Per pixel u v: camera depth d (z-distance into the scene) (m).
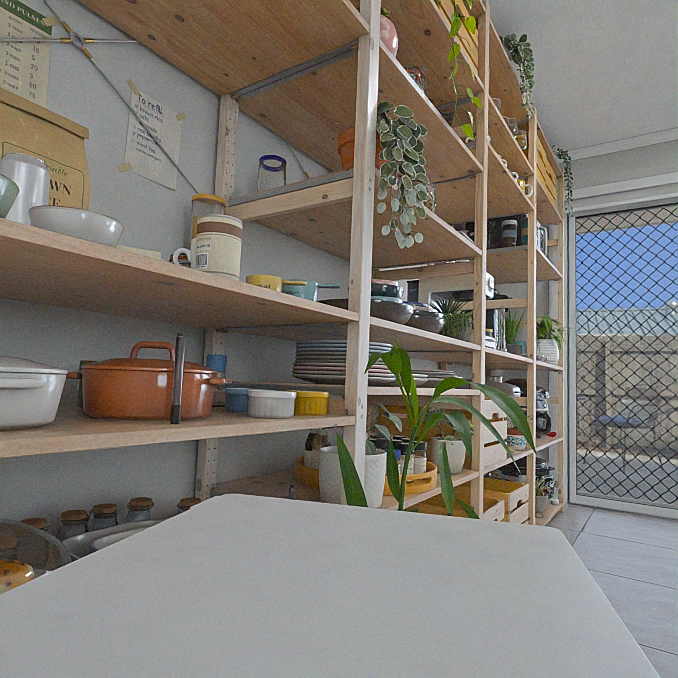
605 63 2.491
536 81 2.659
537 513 2.718
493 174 2.130
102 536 0.900
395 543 0.449
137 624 0.286
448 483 0.847
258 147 1.551
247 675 0.241
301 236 1.645
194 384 0.772
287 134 1.600
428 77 1.781
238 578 0.357
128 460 1.159
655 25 2.221
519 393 2.686
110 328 1.126
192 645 0.266
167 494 1.247
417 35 1.569
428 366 2.635
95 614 0.295
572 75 2.596
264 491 1.282
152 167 1.224
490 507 2.043
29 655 0.250
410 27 1.535
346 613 0.310
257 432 0.793
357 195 1.097
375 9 1.143
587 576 0.388
